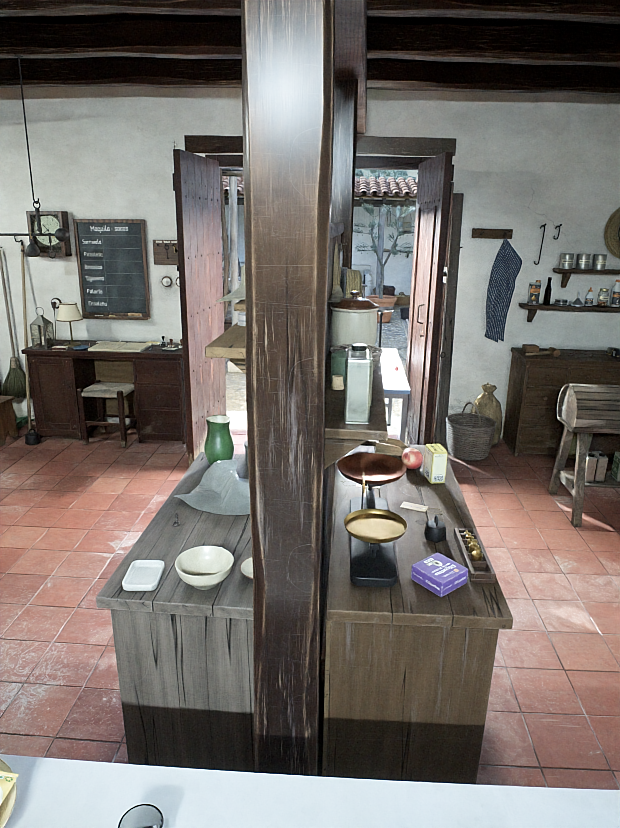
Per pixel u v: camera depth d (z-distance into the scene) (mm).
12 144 4695
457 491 2208
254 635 1360
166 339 5122
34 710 2241
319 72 981
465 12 2536
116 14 3170
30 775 1094
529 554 3385
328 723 1668
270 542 1259
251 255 1080
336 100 2785
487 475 4445
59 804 1040
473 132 4481
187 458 4665
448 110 4444
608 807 1050
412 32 3170
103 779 1092
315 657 1367
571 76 3917
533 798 1068
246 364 1156
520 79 3935
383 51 3202
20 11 2569
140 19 3181
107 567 3188
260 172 1036
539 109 4404
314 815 1033
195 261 4193
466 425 4976
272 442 1189
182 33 3197
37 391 4881
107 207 4808
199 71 3967
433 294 4001
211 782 1092
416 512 2043
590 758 2074
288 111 1003
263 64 982
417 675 1599
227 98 4506
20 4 2532
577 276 4763
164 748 1749
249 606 1546
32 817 1015
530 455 4849
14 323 5153
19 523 3624
